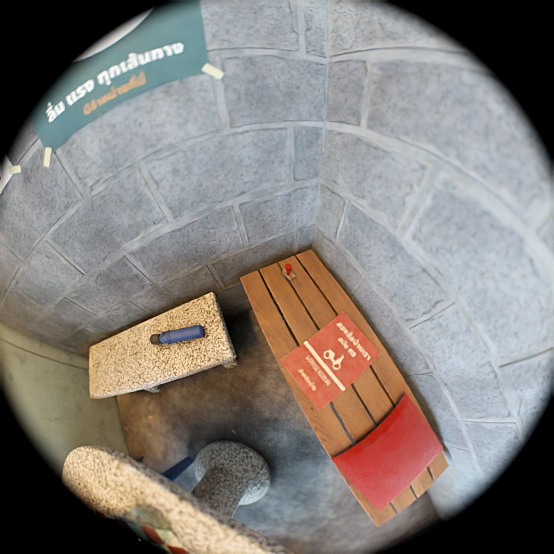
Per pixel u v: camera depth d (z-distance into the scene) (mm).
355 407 371
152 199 314
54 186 114
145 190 287
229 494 262
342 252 583
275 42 117
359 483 194
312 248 802
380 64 103
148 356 489
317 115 308
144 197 298
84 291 342
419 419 274
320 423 356
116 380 409
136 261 413
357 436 314
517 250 76
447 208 183
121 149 182
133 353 490
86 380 472
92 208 223
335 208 506
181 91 157
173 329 559
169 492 84
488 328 144
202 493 222
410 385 403
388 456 221
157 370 460
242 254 635
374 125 223
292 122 313
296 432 620
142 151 216
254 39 103
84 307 379
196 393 748
